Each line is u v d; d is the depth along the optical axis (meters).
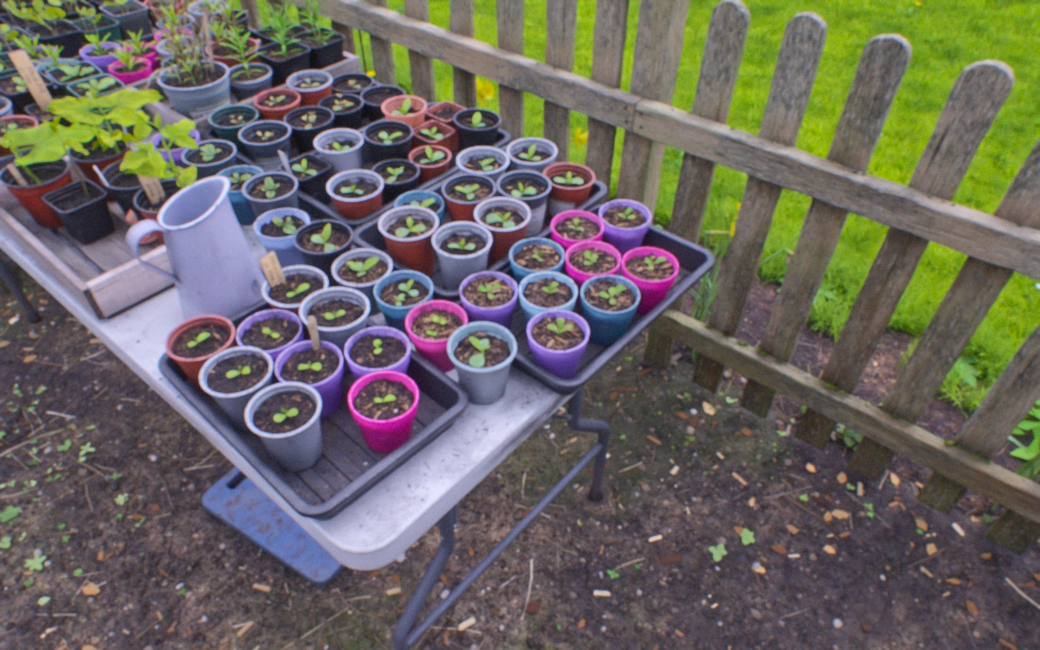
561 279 1.044
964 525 1.685
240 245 1.012
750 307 2.233
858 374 1.609
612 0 1.491
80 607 1.530
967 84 1.170
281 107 1.364
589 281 1.032
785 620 1.520
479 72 1.785
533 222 1.202
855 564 1.613
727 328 1.778
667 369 2.038
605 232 1.147
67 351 2.070
